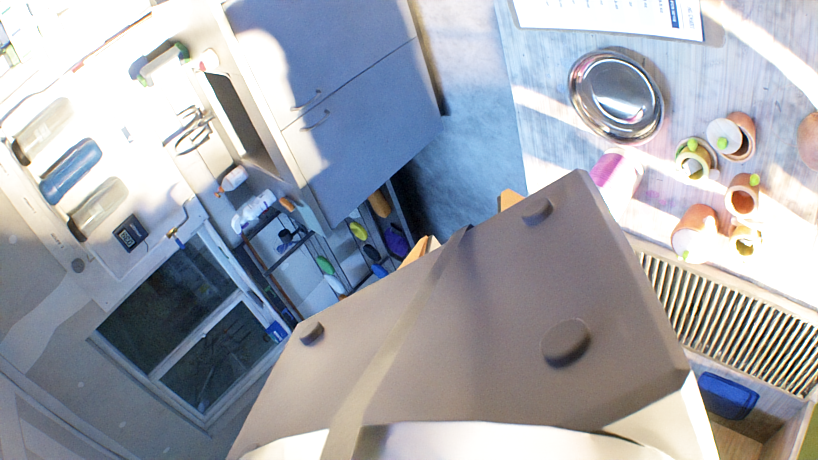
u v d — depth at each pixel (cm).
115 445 212.9
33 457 127.4
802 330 56.5
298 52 160.0
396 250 306.9
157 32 172.0
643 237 75.3
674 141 58.6
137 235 194.5
